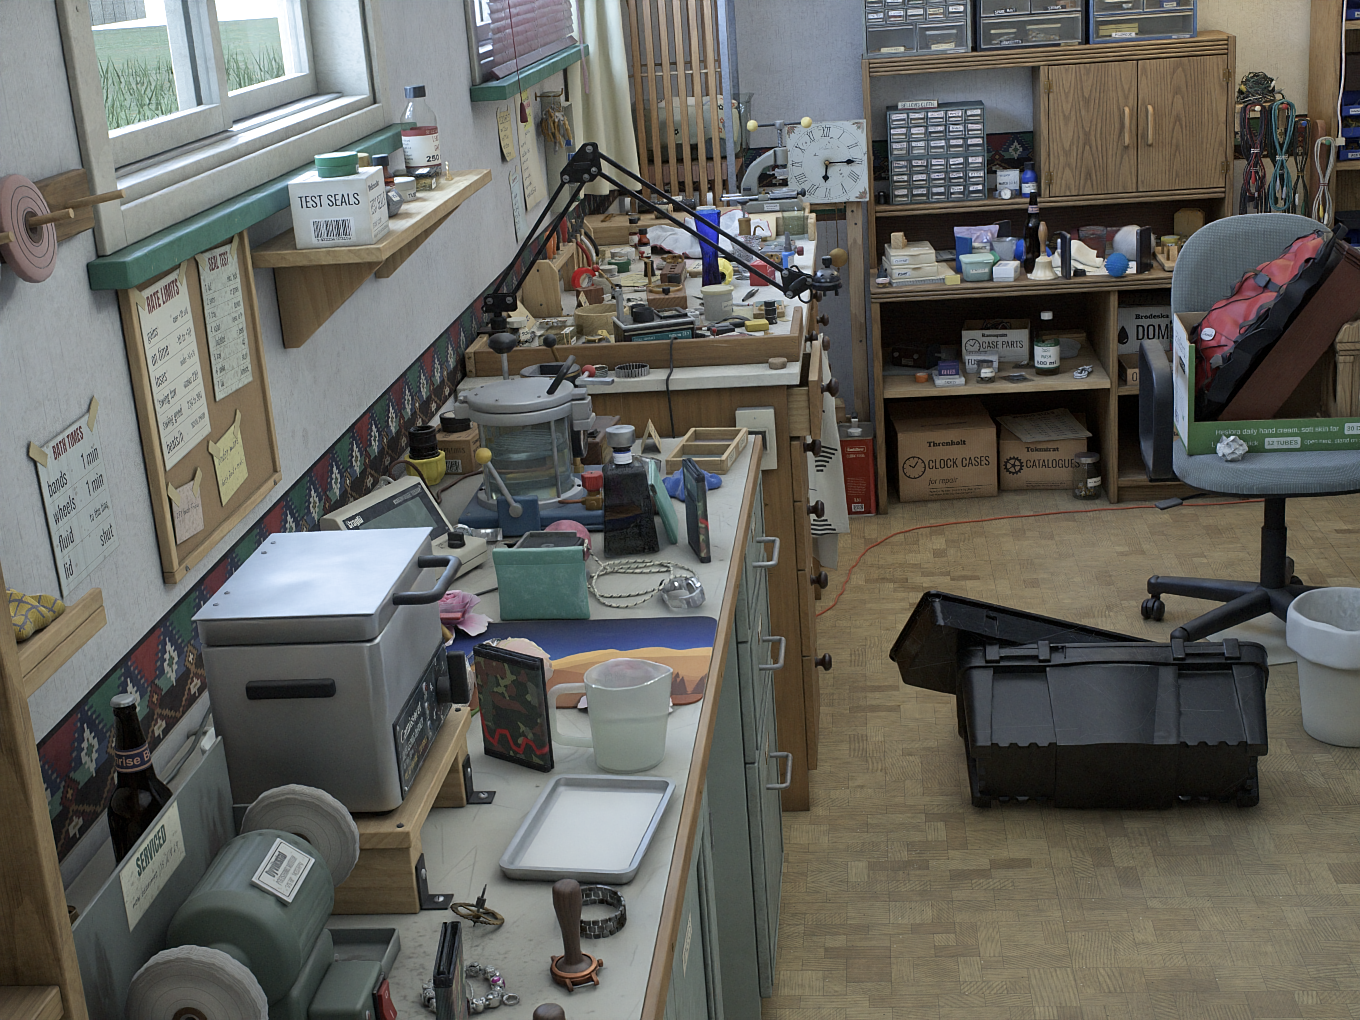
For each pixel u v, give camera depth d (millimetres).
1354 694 3755
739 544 2603
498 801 1884
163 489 2022
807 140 5319
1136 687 3513
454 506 2876
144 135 2193
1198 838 3493
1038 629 3629
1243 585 4370
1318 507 5272
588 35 4913
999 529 5288
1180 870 3384
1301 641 3779
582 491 2785
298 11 2932
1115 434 5372
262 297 2423
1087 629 3658
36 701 1736
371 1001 1437
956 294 5270
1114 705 3494
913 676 3710
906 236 5824
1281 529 4271
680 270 4275
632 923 1634
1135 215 5738
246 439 2311
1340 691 3764
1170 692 3503
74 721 1815
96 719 1865
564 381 2776
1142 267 5226
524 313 3968
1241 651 3528
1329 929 3159
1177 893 3307
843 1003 3050
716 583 2457
